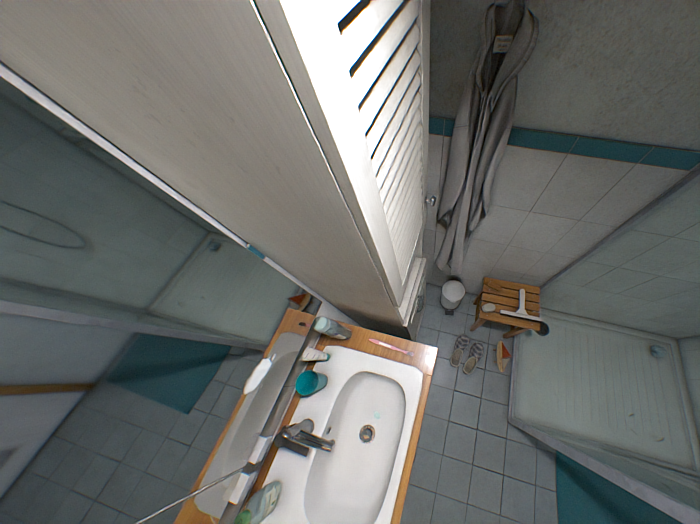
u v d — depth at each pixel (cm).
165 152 24.9
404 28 26.0
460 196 74.8
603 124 56.2
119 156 27.2
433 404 146.8
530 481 129.2
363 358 77.5
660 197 68.6
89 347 18.6
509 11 38.7
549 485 128.2
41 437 17.2
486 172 66.6
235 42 13.3
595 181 69.3
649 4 38.9
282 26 12.1
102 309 18.8
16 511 16.9
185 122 20.1
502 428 140.4
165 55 15.0
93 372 19.1
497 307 127.6
